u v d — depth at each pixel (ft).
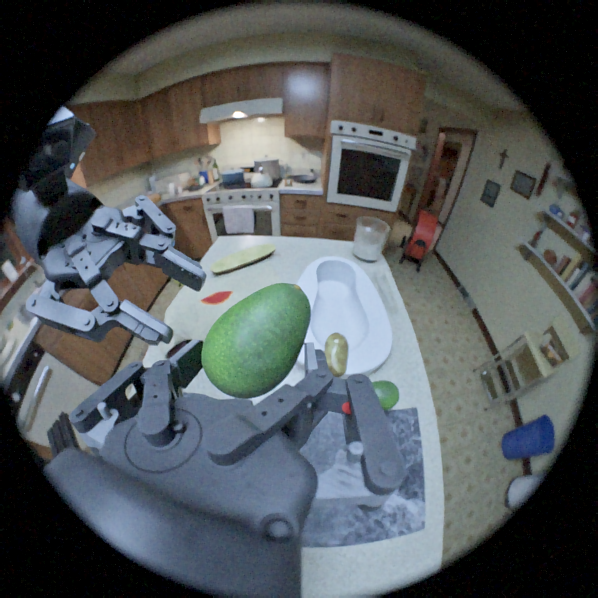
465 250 6.172
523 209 2.904
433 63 1.800
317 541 0.581
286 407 0.206
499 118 2.316
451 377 4.110
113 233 0.305
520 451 1.723
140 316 0.301
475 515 1.390
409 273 7.215
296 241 2.735
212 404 0.227
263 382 0.369
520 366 3.152
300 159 5.736
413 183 9.908
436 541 0.414
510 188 3.164
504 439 2.435
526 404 2.535
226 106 3.454
